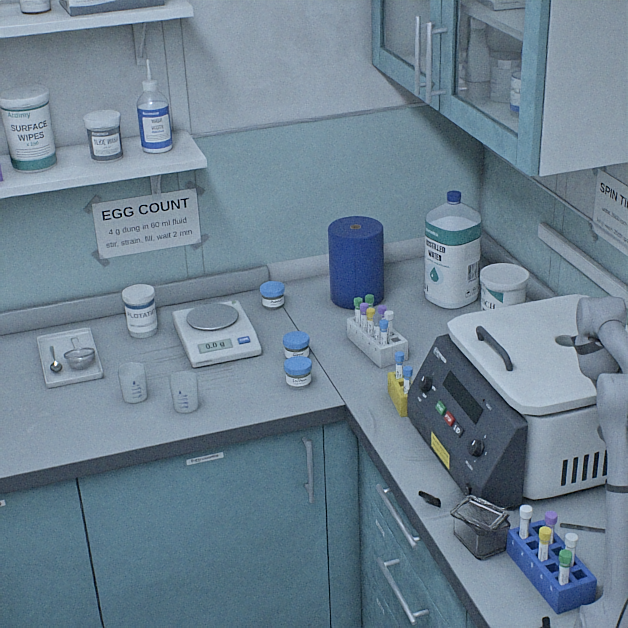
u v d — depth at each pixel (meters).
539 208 2.648
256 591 2.572
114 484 2.307
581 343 1.756
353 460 2.486
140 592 2.463
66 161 2.443
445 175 2.893
